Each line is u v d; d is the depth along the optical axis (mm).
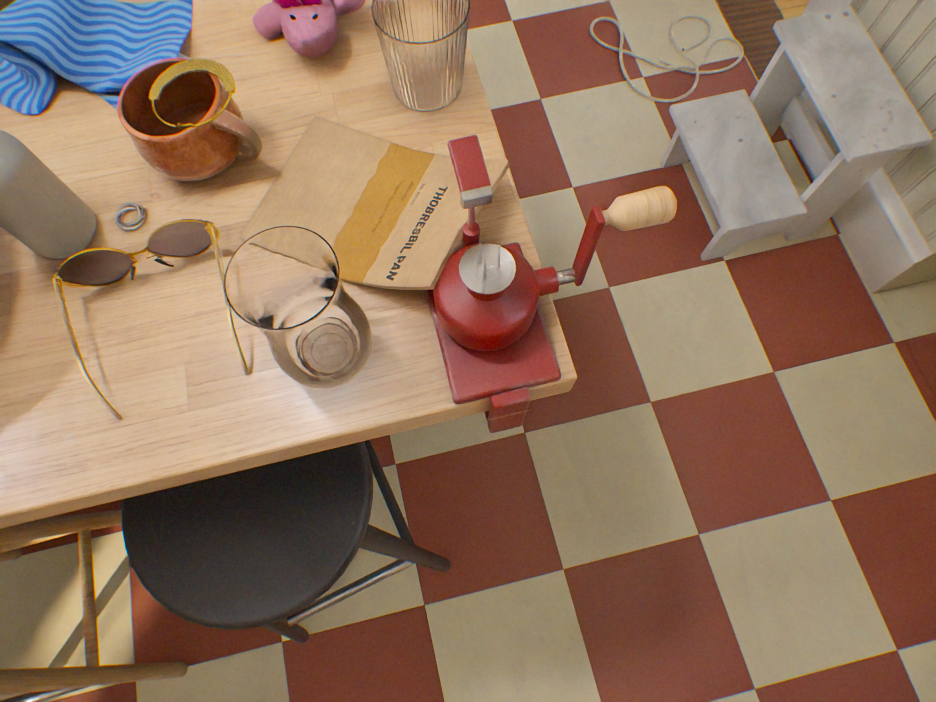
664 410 1425
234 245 558
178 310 537
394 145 585
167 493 758
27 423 505
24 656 1283
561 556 1322
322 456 768
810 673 1233
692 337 1485
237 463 499
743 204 1378
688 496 1358
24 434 502
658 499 1357
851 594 1281
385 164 578
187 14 654
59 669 964
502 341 482
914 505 1338
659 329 1495
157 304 539
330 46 613
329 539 733
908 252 1371
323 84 619
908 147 1194
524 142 1694
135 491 505
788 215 1366
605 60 1785
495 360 500
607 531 1337
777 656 1245
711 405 1426
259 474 764
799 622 1266
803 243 1564
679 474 1375
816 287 1521
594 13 1848
